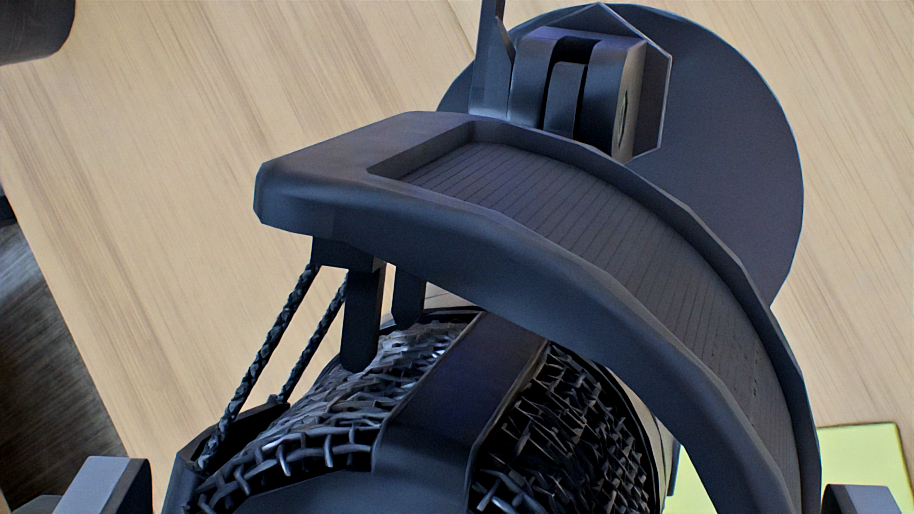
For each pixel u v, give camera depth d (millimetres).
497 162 243
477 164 237
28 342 2579
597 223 227
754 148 450
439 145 237
